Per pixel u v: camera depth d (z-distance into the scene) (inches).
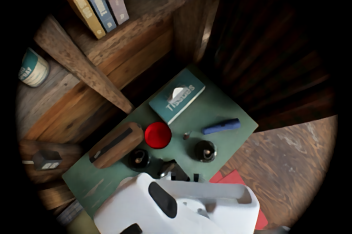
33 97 10.07
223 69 24.47
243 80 23.05
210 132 23.91
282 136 58.65
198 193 7.49
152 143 23.49
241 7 14.48
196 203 6.19
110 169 23.22
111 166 23.34
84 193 22.13
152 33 23.05
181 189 7.82
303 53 12.66
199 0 16.66
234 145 24.46
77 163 23.30
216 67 27.96
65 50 9.02
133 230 3.76
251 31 15.31
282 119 22.68
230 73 23.97
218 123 25.35
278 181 54.12
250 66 20.16
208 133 24.07
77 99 21.57
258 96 23.10
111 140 19.87
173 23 24.51
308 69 13.09
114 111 33.62
